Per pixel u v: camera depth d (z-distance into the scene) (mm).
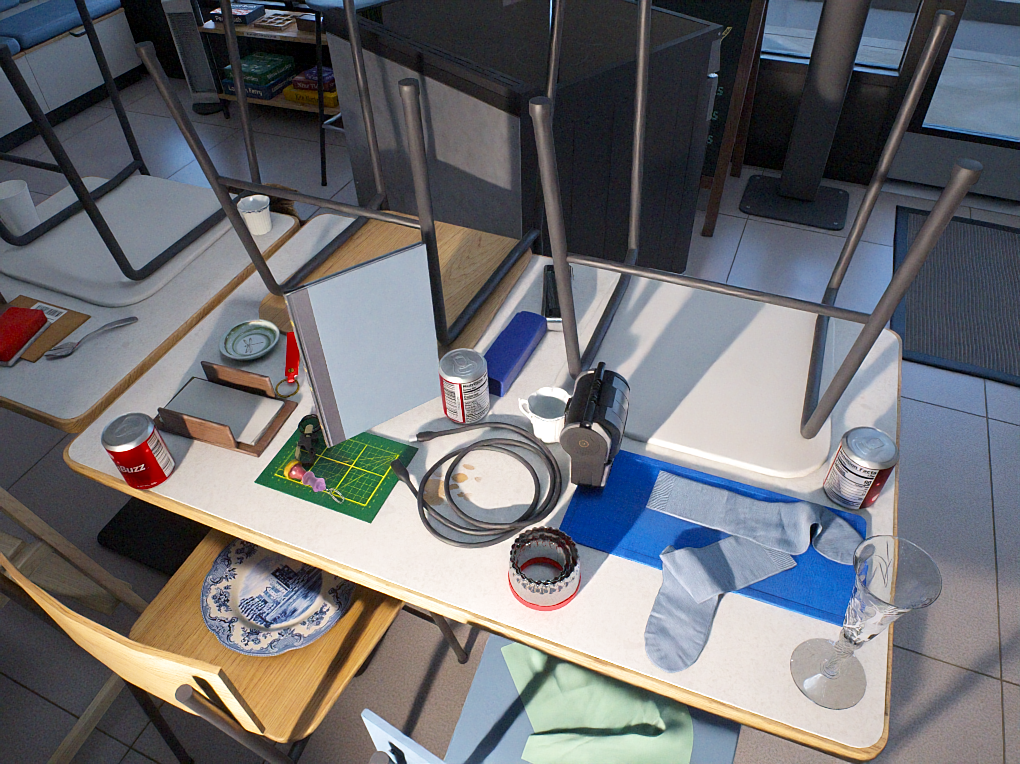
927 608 1581
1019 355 2150
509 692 1034
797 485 922
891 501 899
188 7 3309
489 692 1034
